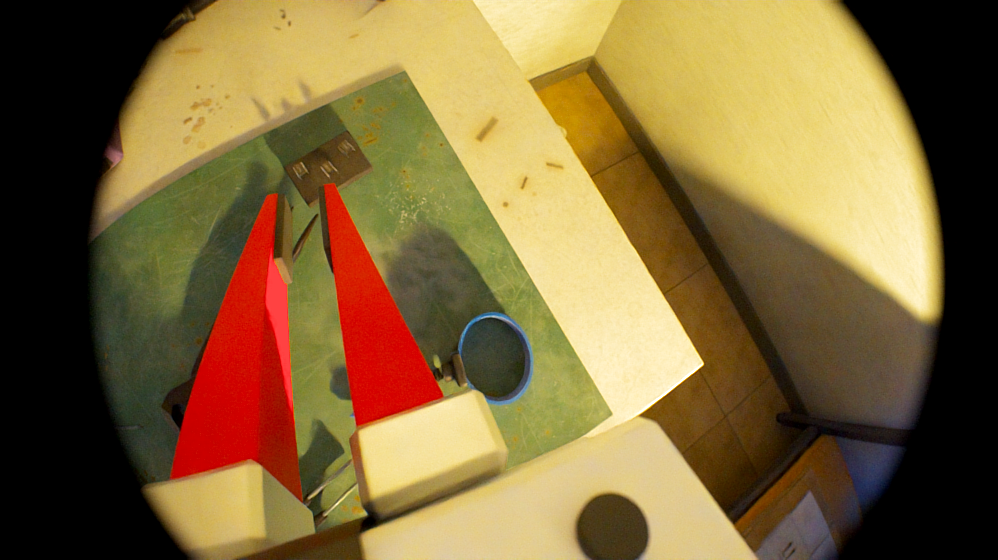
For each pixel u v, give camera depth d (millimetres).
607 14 1029
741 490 1135
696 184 1132
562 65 1184
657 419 1124
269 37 310
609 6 994
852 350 899
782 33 682
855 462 1032
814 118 722
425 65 332
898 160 599
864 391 911
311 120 303
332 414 270
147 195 270
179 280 264
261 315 65
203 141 286
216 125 290
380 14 333
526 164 333
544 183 333
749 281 1134
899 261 688
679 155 1132
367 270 76
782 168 852
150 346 252
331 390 273
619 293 328
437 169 315
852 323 867
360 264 78
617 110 1251
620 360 318
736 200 1028
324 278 285
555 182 335
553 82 1236
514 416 293
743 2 715
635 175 1248
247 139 293
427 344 290
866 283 787
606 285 327
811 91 697
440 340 293
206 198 277
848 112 650
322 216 95
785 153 826
